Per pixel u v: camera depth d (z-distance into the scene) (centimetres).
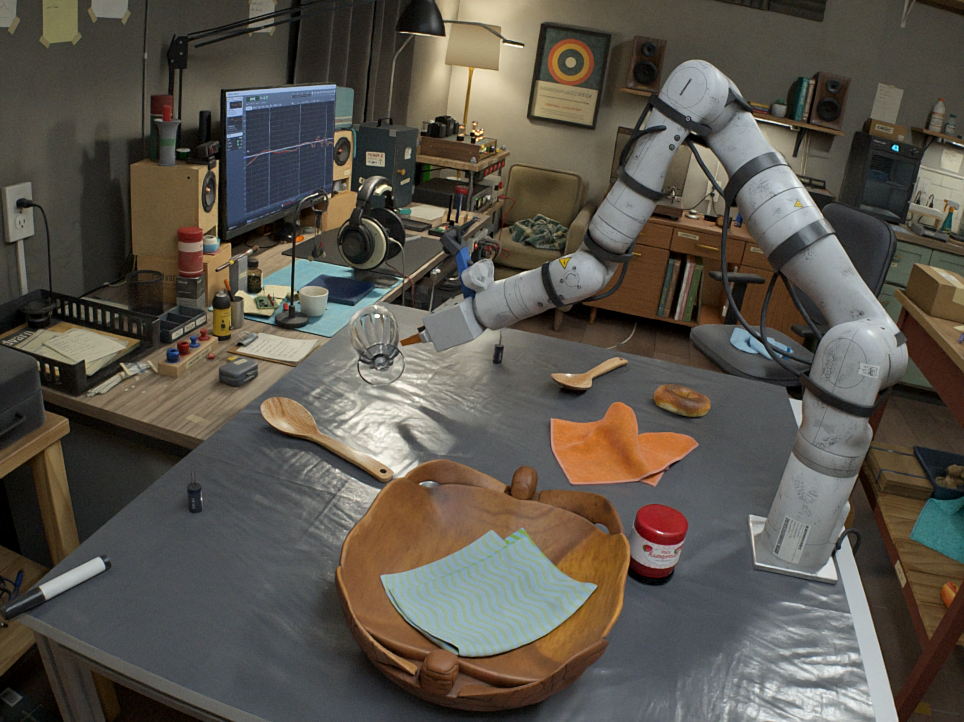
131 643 64.8
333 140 218.0
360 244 174.8
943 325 187.3
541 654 69.5
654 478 107.2
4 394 95.8
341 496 93.6
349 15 248.5
